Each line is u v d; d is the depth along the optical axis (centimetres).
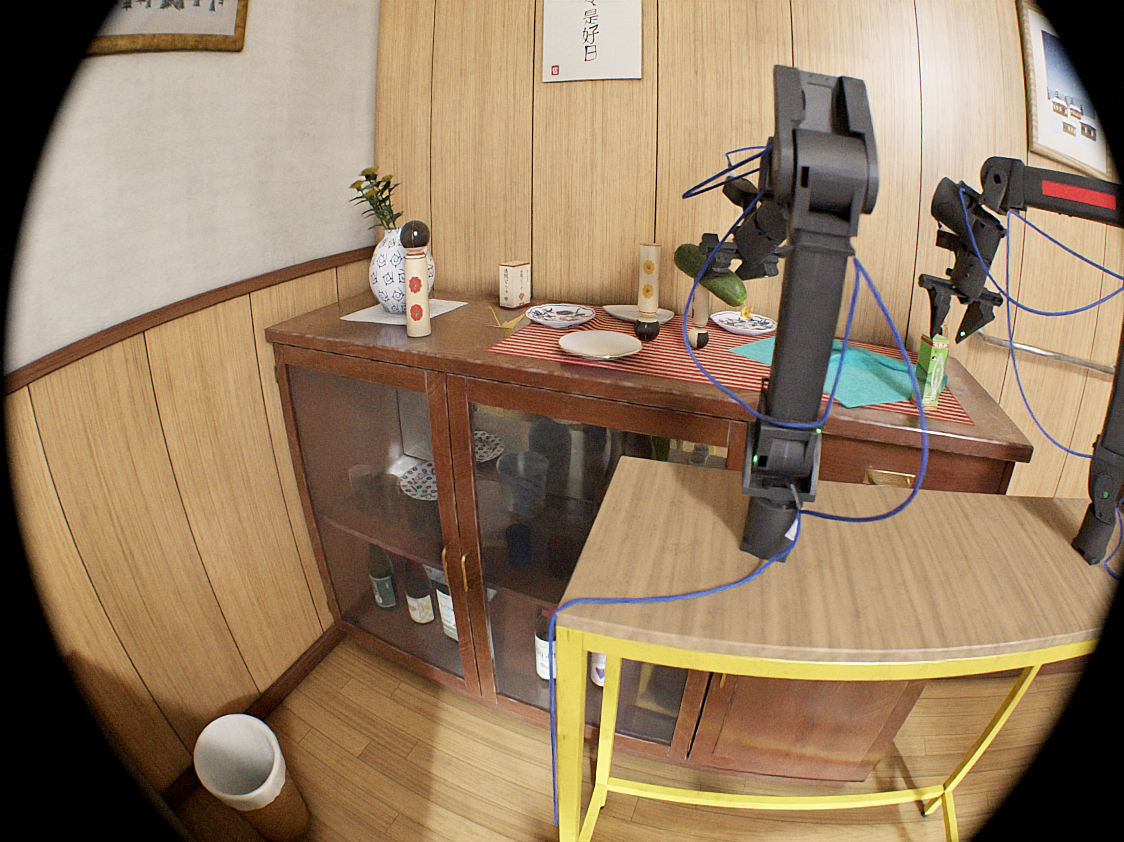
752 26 96.3
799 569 49.3
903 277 100.5
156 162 73.4
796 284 40.7
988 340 89.4
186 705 84.8
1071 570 38.7
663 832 93.3
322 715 117.5
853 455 72.6
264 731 82.7
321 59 111.2
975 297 56.9
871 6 83.6
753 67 99.5
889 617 40.9
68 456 60.4
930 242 95.5
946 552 48.2
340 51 116.7
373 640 131.3
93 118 54.7
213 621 97.9
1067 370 85.8
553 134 120.9
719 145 108.1
